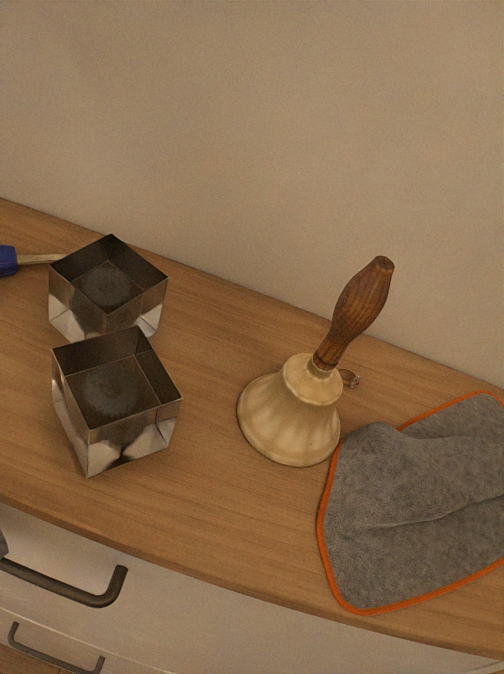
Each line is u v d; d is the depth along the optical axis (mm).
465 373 501
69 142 420
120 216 463
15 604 596
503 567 363
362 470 371
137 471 336
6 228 446
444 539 364
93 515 308
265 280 478
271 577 314
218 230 452
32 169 446
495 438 447
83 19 344
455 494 355
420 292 449
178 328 428
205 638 469
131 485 328
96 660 751
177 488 337
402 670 424
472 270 421
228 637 448
